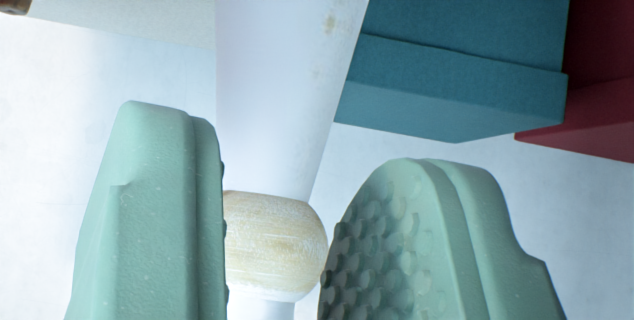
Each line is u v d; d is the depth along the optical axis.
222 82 0.343
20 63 0.709
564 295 0.782
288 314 0.336
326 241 0.338
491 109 0.567
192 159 0.104
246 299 0.329
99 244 0.096
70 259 0.708
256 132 0.332
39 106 0.710
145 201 0.098
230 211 0.328
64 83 0.714
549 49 0.579
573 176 0.789
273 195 0.332
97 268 0.093
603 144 0.677
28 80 0.709
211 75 0.736
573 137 0.668
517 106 0.568
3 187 0.702
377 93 0.569
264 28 0.330
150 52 0.728
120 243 0.094
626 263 0.794
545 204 0.783
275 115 0.330
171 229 0.097
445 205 0.110
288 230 0.324
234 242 0.323
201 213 0.100
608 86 0.617
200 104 0.733
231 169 0.338
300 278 0.327
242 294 0.329
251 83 0.332
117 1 0.582
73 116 0.714
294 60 0.329
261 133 0.331
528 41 0.577
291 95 0.330
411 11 0.564
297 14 0.328
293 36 0.328
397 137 0.762
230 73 0.339
